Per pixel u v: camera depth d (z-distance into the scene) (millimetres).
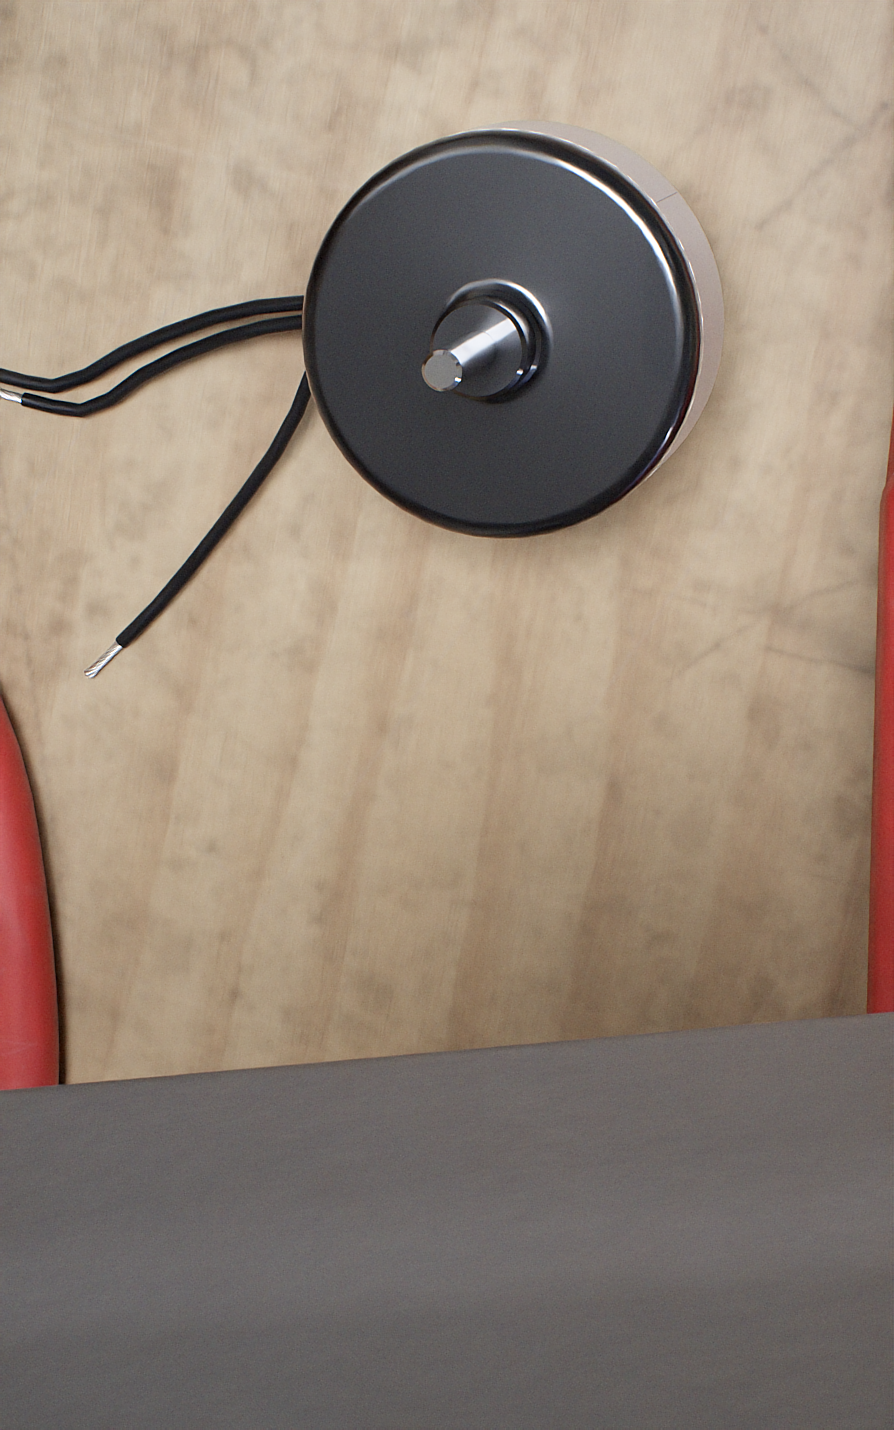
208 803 287
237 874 289
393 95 262
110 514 281
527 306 234
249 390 274
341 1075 50
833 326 257
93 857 293
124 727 287
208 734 285
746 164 255
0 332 279
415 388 240
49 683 288
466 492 241
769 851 273
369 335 239
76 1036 299
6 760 286
